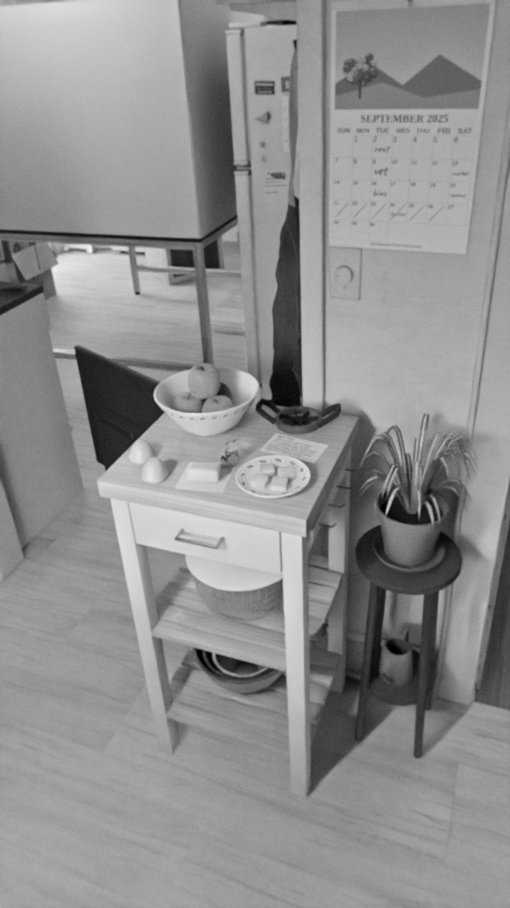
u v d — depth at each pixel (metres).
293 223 1.601
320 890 1.567
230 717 1.775
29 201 3.311
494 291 1.361
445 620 1.824
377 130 1.302
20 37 2.920
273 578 1.554
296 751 1.669
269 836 1.677
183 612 1.681
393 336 1.504
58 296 5.231
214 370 1.520
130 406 2.634
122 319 4.747
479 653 1.856
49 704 2.040
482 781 1.771
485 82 1.202
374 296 1.474
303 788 1.738
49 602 2.407
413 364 1.521
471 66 1.197
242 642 1.590
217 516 1.345
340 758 1.845
